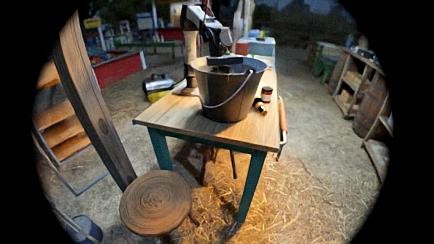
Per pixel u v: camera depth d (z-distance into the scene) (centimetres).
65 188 124.7
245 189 83.1
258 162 68.8
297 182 134.7
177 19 851.0
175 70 411.1
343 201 116.5
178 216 56.1
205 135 64.5
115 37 563.6
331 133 191.8
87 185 126.4
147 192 63.9
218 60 51.1
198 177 140.0
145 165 151.1
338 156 158.7
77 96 48.6
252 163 70.3
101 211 111.4
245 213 98.3
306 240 95.5
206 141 72.9
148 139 183.0
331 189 126.9
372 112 158.5
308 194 124.5
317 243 92.9
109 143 64.7
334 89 274.8
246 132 64.6
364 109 170.3
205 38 57.9
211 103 64.3
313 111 237.4
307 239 96.0
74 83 45.8
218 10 1393.3
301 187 130.4
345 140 180.1
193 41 80.1
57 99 283.3
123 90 305.3
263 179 138.4
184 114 76.2
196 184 134.5
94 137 60.5
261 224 106.8
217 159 157.8
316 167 147.8
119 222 105.8
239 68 77.9
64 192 121.2
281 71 410.0
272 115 75.5
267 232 102.0
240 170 146.7
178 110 79.3
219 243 97.1
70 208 109.9
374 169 140.3
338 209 111.4
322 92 300.8
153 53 618.9
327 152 164.2
